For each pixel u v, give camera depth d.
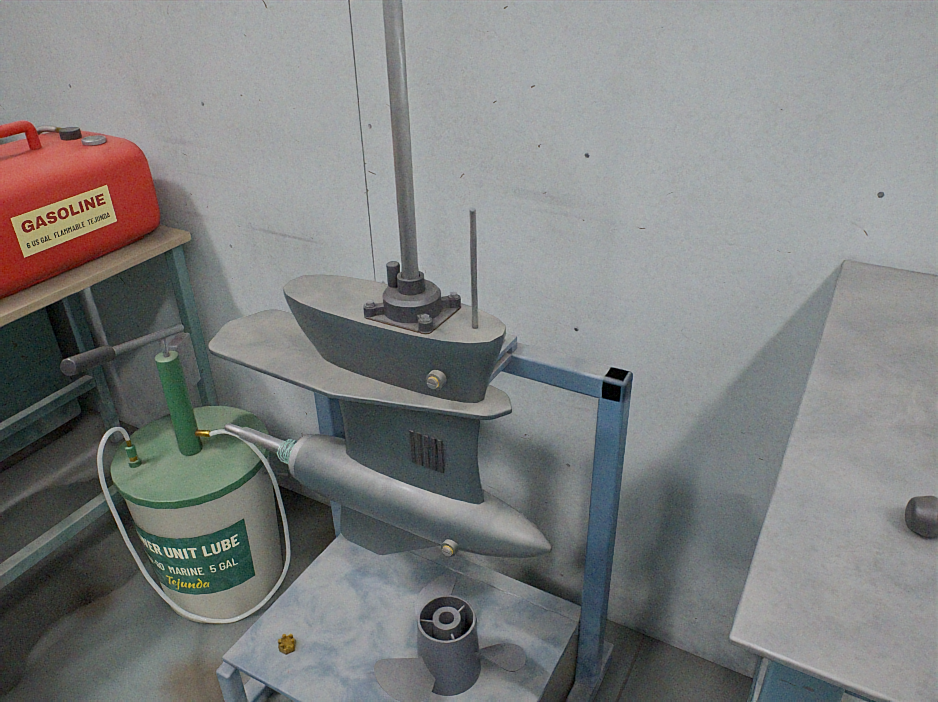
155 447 1.547
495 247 1.307
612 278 1.223
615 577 1.539
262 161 1.483
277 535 1.679
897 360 0.807
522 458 1.512
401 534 1.244
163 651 1.563
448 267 1.378
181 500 1.410
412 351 0.970
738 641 0.509
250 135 1.467
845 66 0.928
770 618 0.523
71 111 1.700
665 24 1.006
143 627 1.616
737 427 1.238
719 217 1.091
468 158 1.251
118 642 1.584
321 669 1.278
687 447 1.304
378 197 1.382
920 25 0.873
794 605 0.532
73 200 1.413
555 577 1.630
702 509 1.351
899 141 0.937
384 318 0.985
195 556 1.500
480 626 1.348
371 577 1.450
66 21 1.571
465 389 0.994
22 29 1.652
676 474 1.343
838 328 0.868
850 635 0.510
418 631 1.205
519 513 1.115
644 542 1.456
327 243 1.500
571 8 1.057
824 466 0.660
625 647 1.551
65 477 2.046
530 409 1.441
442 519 1.112
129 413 2.215
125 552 1.804
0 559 1.792
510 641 1.319
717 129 1.036
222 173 1.554
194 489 1.434
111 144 1.503
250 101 1.426
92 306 2.040
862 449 0.679
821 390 0.761
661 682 1.481
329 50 1.286
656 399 1.290
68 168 1.408
